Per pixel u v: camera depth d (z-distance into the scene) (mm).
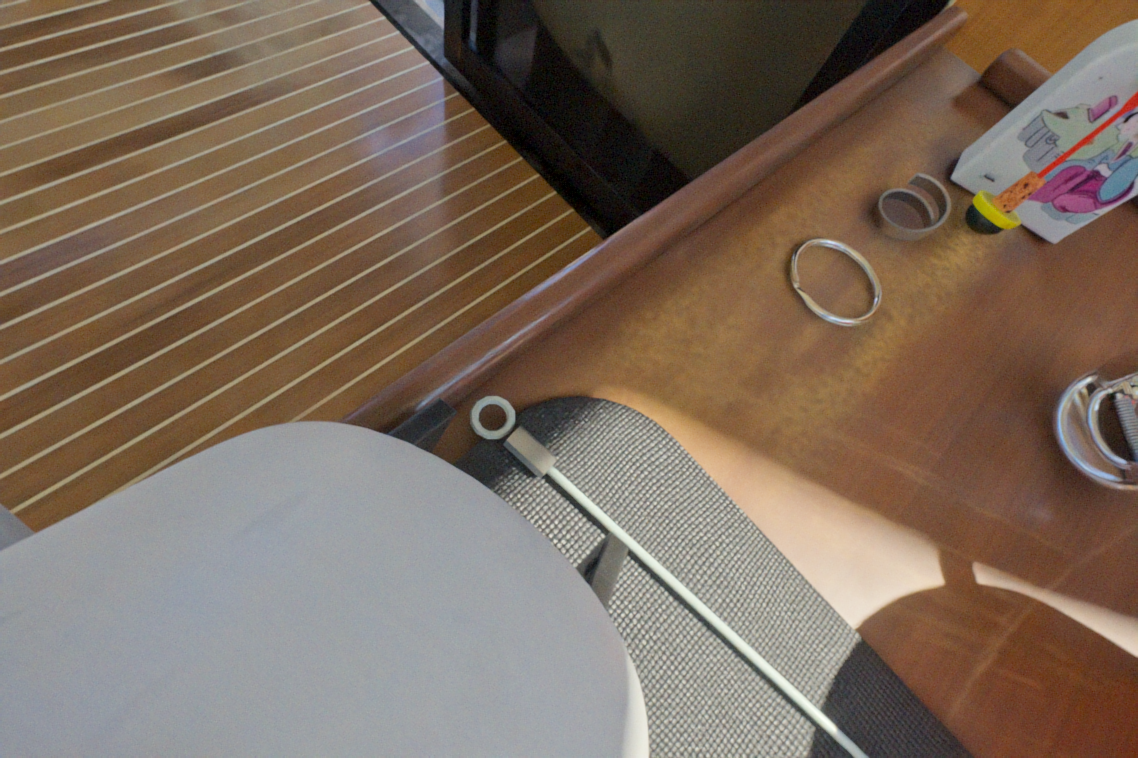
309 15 1370
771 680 113
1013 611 132
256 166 1166
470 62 1306
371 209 1177
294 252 1102
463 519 62
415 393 111
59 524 53
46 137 1100
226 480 57
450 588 54
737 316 151
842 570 128
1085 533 145
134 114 1159
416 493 62
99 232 1042
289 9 1365
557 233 1246
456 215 1213
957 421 151
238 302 1039
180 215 1087
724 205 159
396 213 1185
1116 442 151
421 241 1169
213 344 998
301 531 52
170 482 57
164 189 1103
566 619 61
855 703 114
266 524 52
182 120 1176
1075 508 147
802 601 121
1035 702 124
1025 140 171
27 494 853
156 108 1176
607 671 61
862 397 148
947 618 128
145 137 1142
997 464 148
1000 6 556
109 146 1118
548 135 1244
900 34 635
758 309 154
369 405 108
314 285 1082
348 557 51
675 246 157
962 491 143
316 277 1090
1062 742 122
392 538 55
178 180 1117
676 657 111
